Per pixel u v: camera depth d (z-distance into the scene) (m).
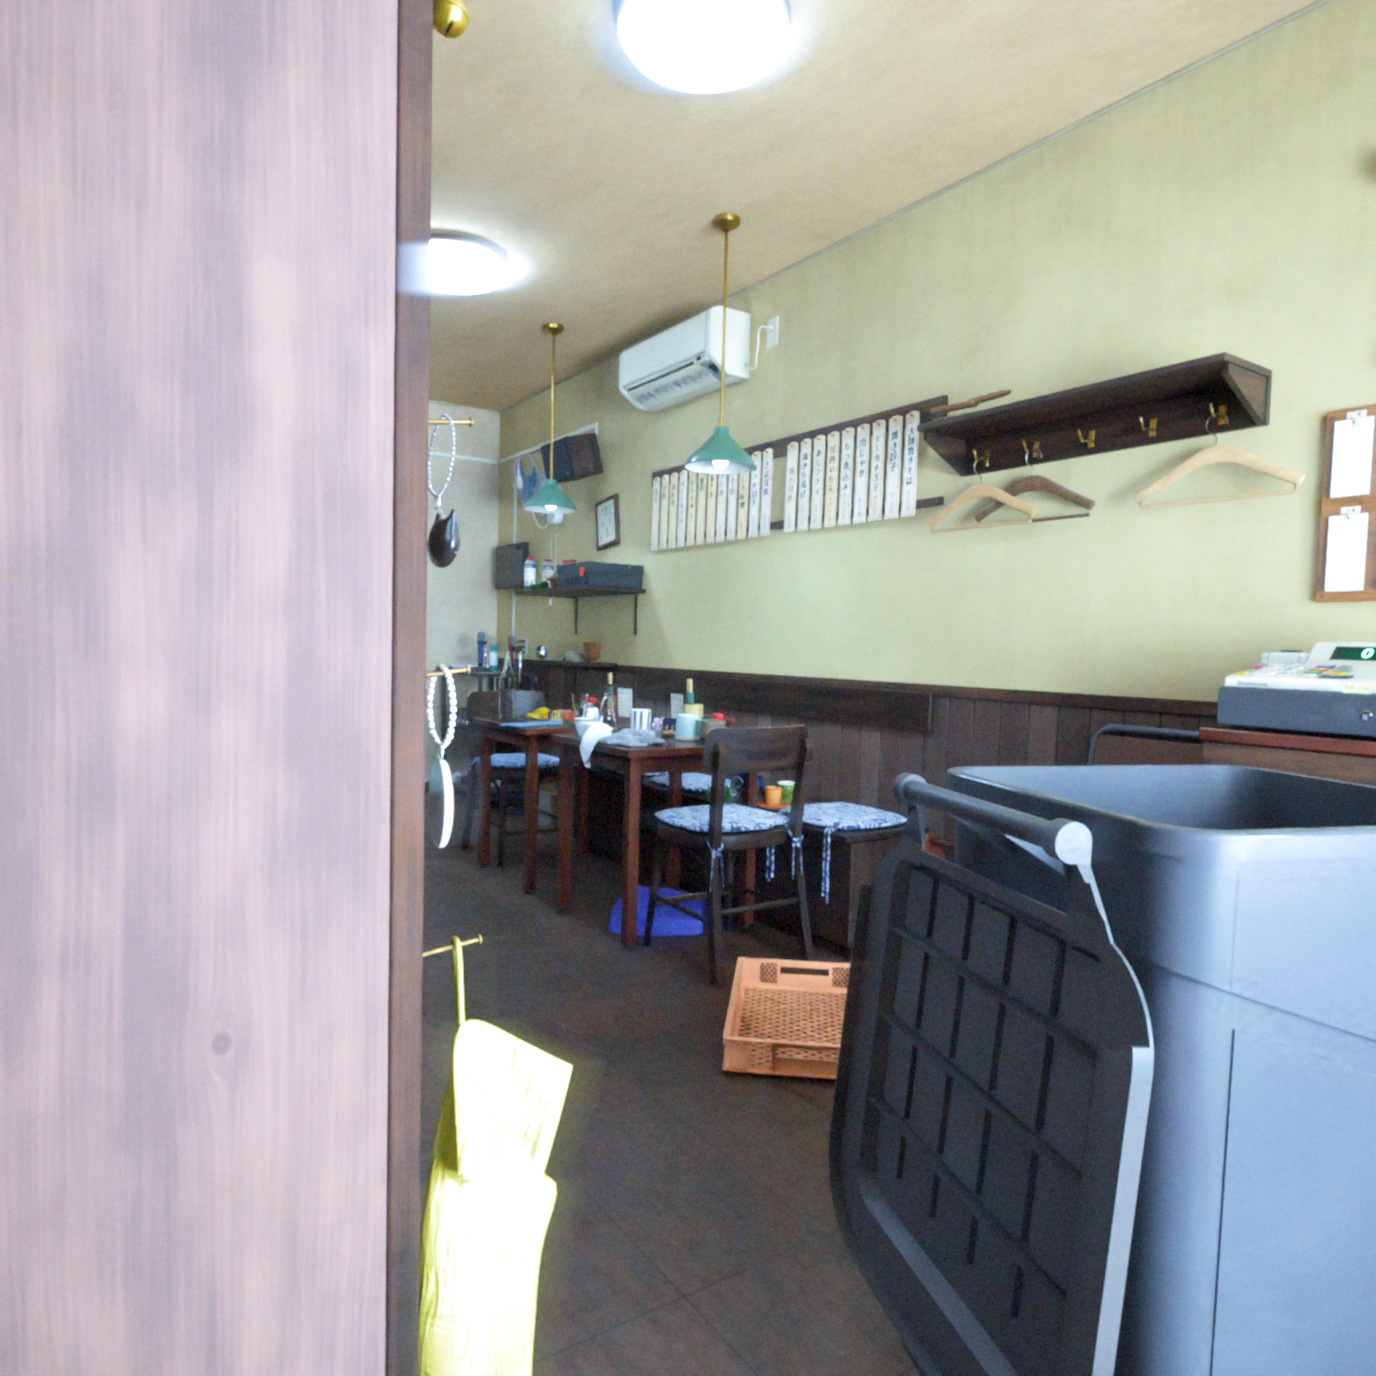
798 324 3.902
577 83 2.694
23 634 0.434
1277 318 2.367
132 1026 0.468
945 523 3.261
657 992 2.828
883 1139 1.434
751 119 2.855
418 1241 0.559
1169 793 1.580
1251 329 2.419
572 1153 1.922
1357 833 1.016
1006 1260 1.117
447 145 3.050
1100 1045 0.978
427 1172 1.840
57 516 0.438
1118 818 1.064
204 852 0.482
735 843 2.989
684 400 4.581
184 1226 0.486
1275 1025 1.036
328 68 0.493
